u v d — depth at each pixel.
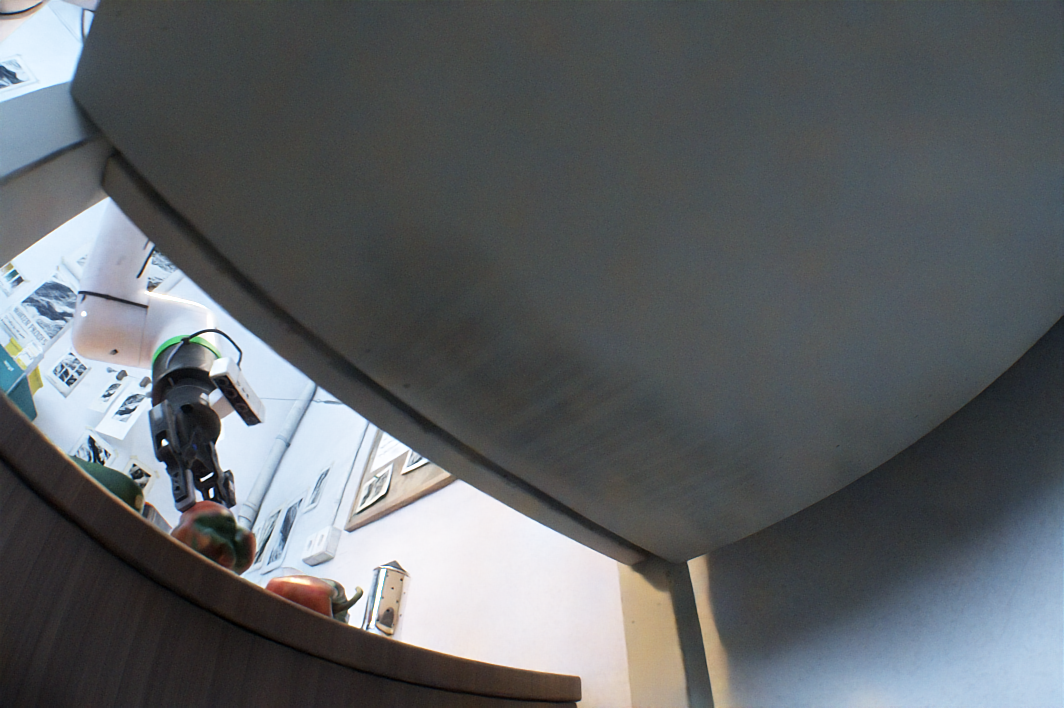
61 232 1.368
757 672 0.257
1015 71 0.077
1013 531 0.166
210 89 0.095
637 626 0.279
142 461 1.485
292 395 2.646
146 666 0.098
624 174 0.125
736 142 0.117
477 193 0.128
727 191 0.127
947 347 0.173
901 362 0.178
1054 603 0.103
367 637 0.217
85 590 0.093
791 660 0.245
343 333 0.160
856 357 0.174
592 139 0.118
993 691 0.102
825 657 0.227
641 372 0.175
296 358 0.178
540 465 0.214
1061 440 0.162
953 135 0.103
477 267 0.144
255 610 0.170
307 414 2.518
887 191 0.123
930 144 0.108
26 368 0.829
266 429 2.328
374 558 0.794
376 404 0.197
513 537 0.580
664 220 0.134
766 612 0.293
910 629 0.191
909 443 0.229
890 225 0.131
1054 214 0.113
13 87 0.901
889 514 0.268
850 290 0.151
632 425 0.196
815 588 0.277
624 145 0.119
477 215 0.133
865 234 0.134
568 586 0.460
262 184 0.120
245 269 0.140
